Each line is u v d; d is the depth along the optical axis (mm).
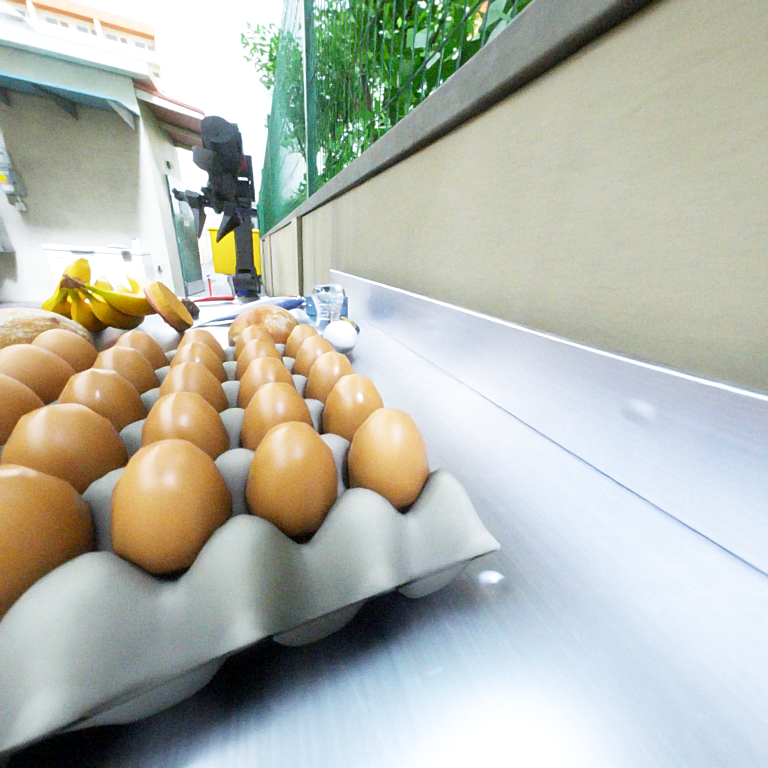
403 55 7772
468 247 406
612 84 242
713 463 167
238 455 158
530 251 316
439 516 144
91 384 178
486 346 320
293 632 105
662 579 149
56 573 101
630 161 232
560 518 179
